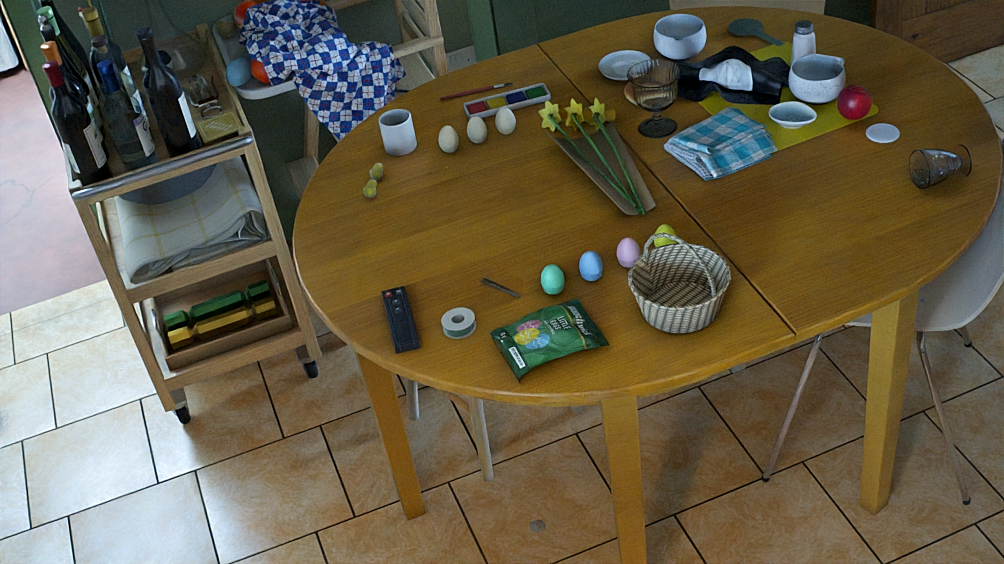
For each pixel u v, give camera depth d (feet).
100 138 8.923
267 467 9.836
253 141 8.875
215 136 8.935
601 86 8.919
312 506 9.455
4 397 10.927
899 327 7.431
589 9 11.938
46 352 11.336
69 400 10.777
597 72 9.076
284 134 11.490
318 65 9.207
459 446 9.729
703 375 6.633
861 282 6.941
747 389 9.761
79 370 11.072
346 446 9.896
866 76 8.556
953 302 8.052
